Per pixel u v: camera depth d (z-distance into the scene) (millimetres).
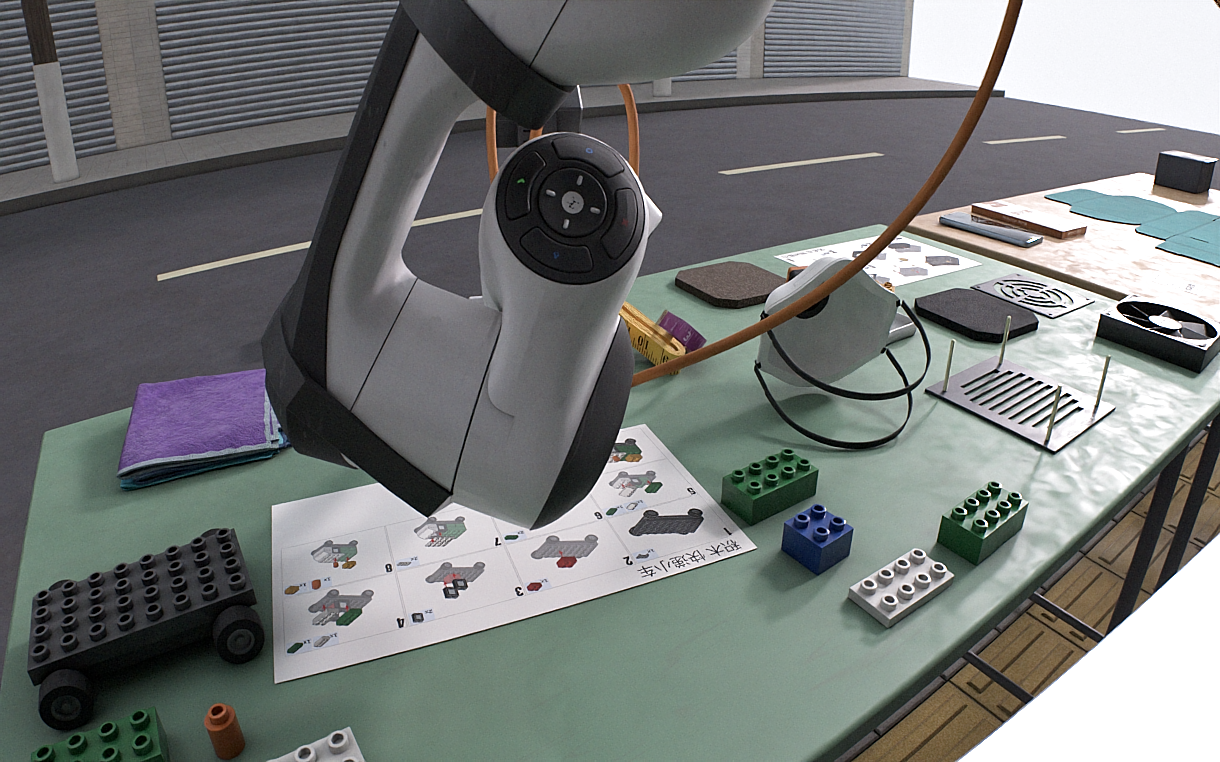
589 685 375
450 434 348
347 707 362
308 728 349
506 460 351
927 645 388
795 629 405
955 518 453
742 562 458
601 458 370
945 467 543
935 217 1231
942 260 1006
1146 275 968
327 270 330
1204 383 658
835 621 409
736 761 331
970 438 580
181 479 549
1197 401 625
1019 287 903
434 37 271
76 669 344
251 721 351
